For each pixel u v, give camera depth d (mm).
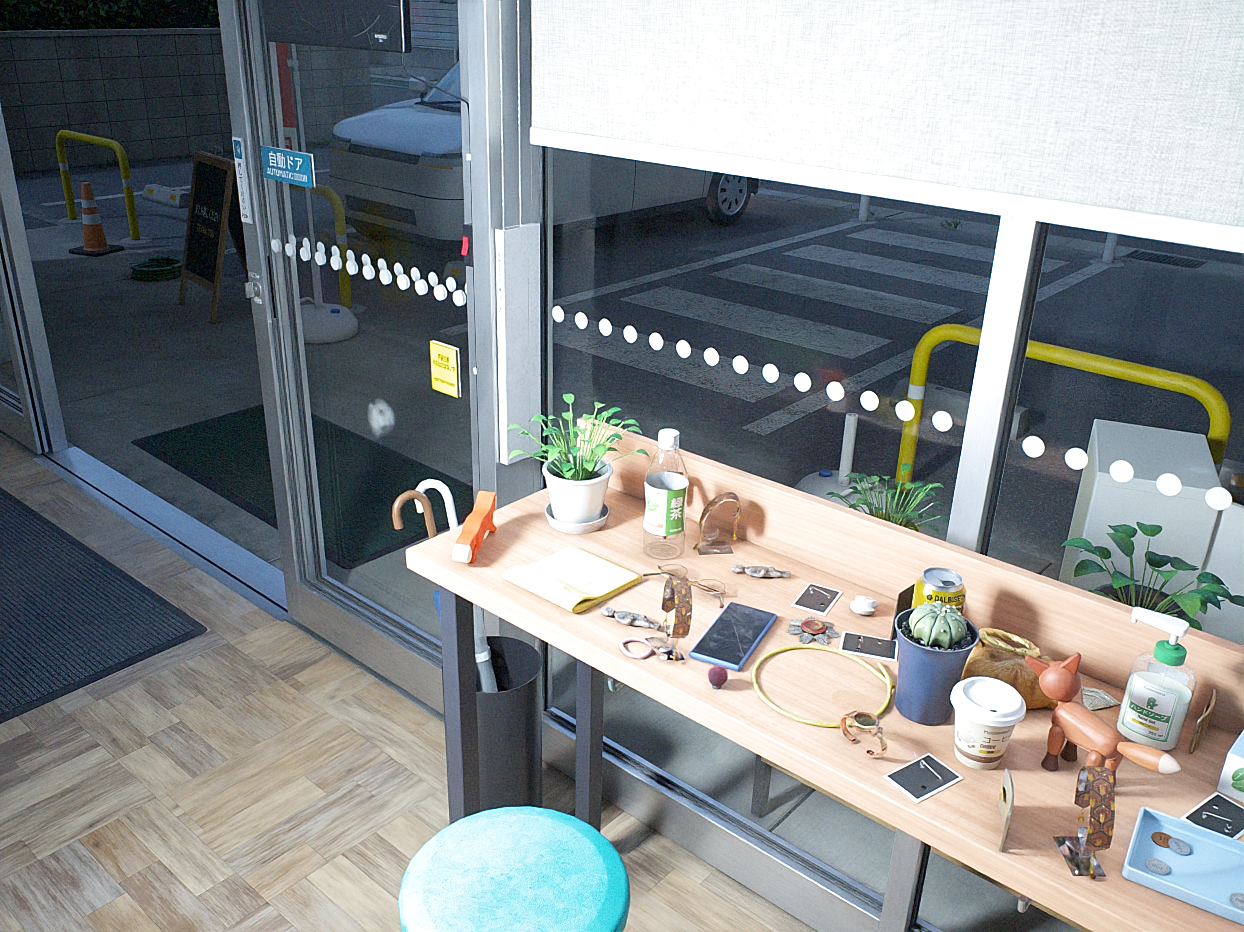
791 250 7850
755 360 5485
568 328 5907
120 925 2116
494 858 1462
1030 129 1379
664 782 2358
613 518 1813
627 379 5168
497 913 1375
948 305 6564
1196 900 1058
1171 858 1117
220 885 2218
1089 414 4895
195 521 3696
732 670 1416
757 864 2206
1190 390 3274
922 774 1233
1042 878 1094
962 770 1244
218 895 2193
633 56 1756
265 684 2857
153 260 6822
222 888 2211
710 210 8408
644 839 2372
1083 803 1130
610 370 5283
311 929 2121
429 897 1397
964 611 1519
